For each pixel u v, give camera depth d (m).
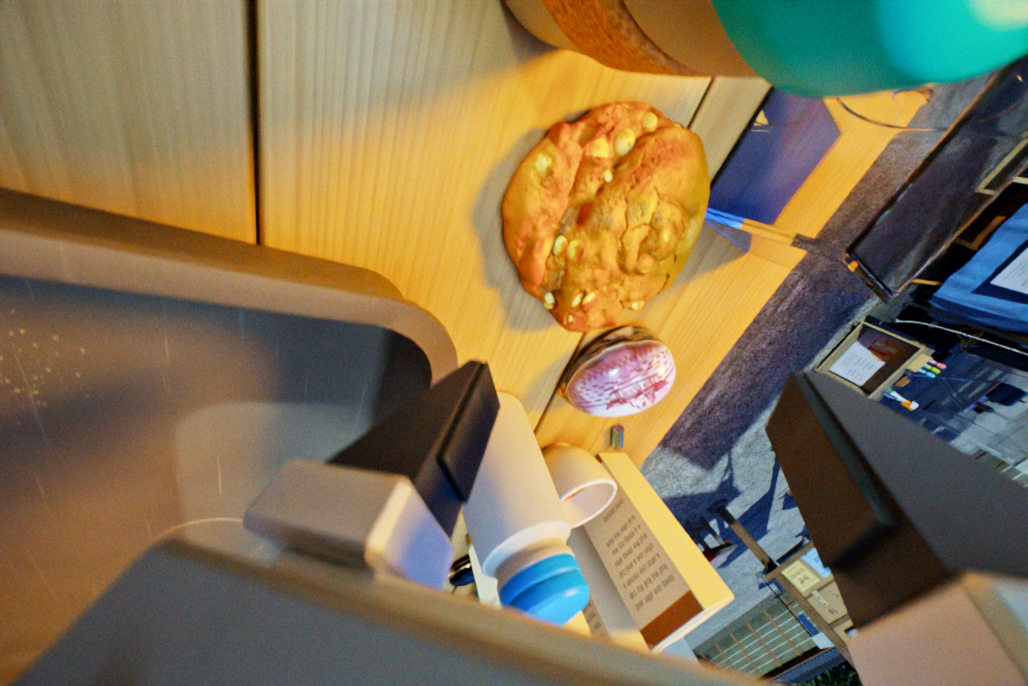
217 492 0.164
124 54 0.083
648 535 0.244
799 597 3.252
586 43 0.074
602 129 0.122
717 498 3.934
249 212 0.111
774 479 4.534
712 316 0.245
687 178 0.135
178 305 0.114
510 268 0.159
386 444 0.062
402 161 0.118
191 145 0.096
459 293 0.156
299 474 0.055
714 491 3.705
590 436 0.277
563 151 0.123
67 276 0.062
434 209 0.131
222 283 0.072
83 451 0.129
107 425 0.127
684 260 0.162
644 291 0.161
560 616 0.128
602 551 0.275
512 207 0.131
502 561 0.140
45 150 0.087
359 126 0.108
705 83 0.143
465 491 0.068
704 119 0.153
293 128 0.102
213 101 0.093
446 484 0.064
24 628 0.166
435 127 0.116
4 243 0.057
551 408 0.235
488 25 0.106
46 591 0.159
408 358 0.130
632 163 0.129
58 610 0.168
